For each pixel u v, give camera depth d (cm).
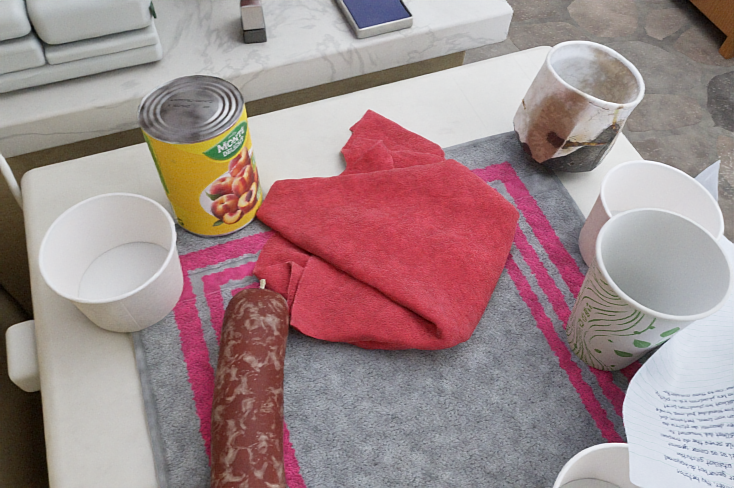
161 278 43.3
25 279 72.5
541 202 54.1
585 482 40.6
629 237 42.1
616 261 44.1
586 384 45.1
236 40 60.9
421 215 50.1
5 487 59.7
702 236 39.5
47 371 45.2
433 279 46.5
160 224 47.1
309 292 46.7
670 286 43.0
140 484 41.0
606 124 50.3
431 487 40.9
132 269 48.5
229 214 49.5
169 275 44.4
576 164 53.7
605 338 41.4
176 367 45.0
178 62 58.9
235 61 59.2
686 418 39.6
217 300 48.0
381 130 57.9
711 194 49.2
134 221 48.0
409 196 51.1
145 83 57.3
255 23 59.0
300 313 45.7
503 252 49.0
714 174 50.3
